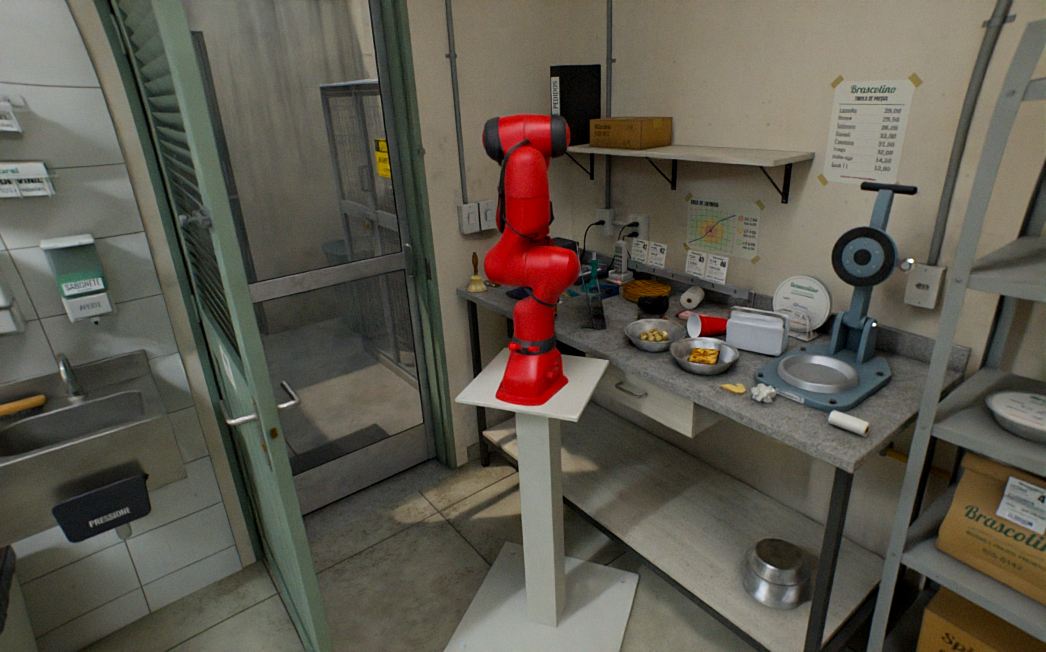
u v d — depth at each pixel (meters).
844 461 1.248
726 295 2.095
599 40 2.371
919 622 1.699
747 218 2.050
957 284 1.189
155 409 1.620
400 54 2.112
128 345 1.793
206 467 2.037
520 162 1.373
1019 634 1.442
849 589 1.771
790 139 1.860
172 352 1.875
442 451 2.745
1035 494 1.316
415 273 2.440
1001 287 1.137
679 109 2.156
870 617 1.724
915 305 1.655
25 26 1.501
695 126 2.121
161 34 1.033
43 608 1.866
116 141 1.643
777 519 2.065
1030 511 1.319
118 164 1.660
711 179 2.125
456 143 2.303
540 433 1.647
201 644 1.924
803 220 1.895
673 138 2.209
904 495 1.388
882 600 1.505
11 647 1.596
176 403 1.922
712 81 2.022
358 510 2.501
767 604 1.729
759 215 2.011
